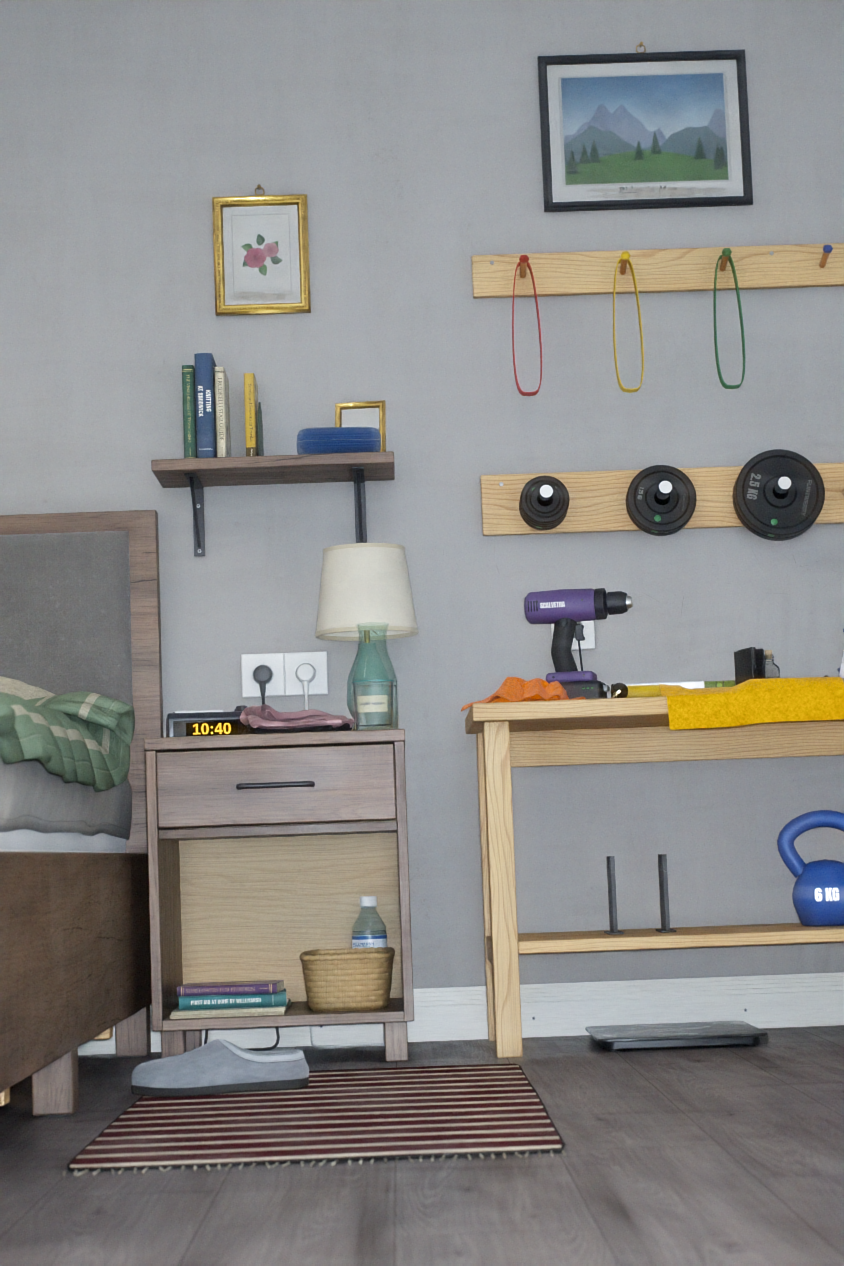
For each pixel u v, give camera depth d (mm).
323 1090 3370
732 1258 1908
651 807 4326
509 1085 3348
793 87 4479
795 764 4338
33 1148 2845
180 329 4413
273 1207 2285
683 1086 3289
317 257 4431
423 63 4475
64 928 3092
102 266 4424
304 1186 2424
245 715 4100
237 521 4375
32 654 4265
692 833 4322
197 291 4421
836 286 4437
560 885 4309
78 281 4421
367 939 4164
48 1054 2914
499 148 4459
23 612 4275
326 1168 2559
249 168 4448
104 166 4445
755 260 4421
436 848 4313
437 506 4382
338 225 4438
